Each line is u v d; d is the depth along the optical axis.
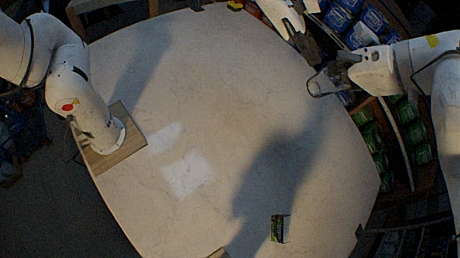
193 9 0.827
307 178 0.536
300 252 0.437
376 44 0.124
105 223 1.114
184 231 0.460
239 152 0.554
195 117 0.585
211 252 0.440
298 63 0.751
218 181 0.517
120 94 0.599
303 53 0.261
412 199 0.372
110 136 0.464
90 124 0.361
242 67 0.686
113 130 0.466
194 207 0.486
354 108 0.772
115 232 1.098
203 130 0.571
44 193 1.126
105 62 0.652
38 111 1.220
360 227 0.447
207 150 0.549
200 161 0.535
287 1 0.203
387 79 0.109
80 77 0.261
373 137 0.712
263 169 0.539
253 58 0.716
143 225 0.457
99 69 0.638
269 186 0.520
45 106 1.406
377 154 0.723
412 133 0.404
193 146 0.550
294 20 0.207
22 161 1.190
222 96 0.623
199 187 0.508
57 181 1.179
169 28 0.752
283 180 0.529
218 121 0.586
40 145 1.266
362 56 0.140
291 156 0.561
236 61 0.696
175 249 0.439
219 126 0.580
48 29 0.191
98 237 1.068
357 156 0.588
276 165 0.546
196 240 0.452
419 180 0.314
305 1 0.168
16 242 0.894
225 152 0.550
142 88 0.613
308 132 0.603
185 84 0.630
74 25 0.912
